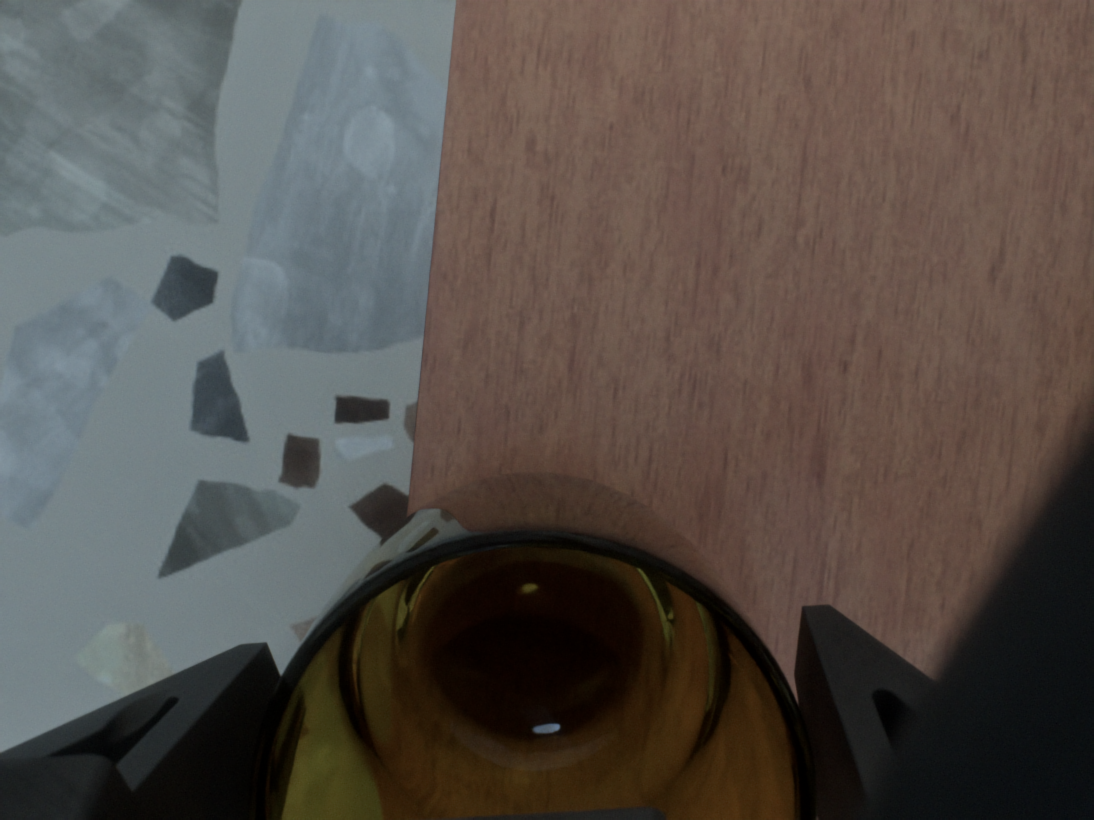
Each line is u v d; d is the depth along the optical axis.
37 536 0.201
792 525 0.203
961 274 0.200
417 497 0.202
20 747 0.107
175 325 0.199
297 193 0.197
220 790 0.116
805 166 0.199
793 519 0.202
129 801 0.093
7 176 0.197
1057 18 0.197
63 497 0.200
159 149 0.197
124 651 0.202
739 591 0.203
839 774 0.118
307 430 0.200
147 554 0.201
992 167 0.199
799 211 0.199
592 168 0.198
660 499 0.202
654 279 0.200
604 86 0.197
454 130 0.198
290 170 0.197
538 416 0.201
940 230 0.200
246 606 0.202
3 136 0.196
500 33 0.197
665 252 0.199
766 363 0.201
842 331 0.201
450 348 0.200
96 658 0.202
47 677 0.202
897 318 0.200
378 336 0.199
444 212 0.199
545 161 0.198
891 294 0.200
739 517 0.202
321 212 0.198
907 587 0.203
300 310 0.199
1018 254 0.200
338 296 0.199
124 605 0.202
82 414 0.199
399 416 0.200
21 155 0.196
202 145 0.197
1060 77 0.198
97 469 0.200
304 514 0.201
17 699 0.202
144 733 0.116
